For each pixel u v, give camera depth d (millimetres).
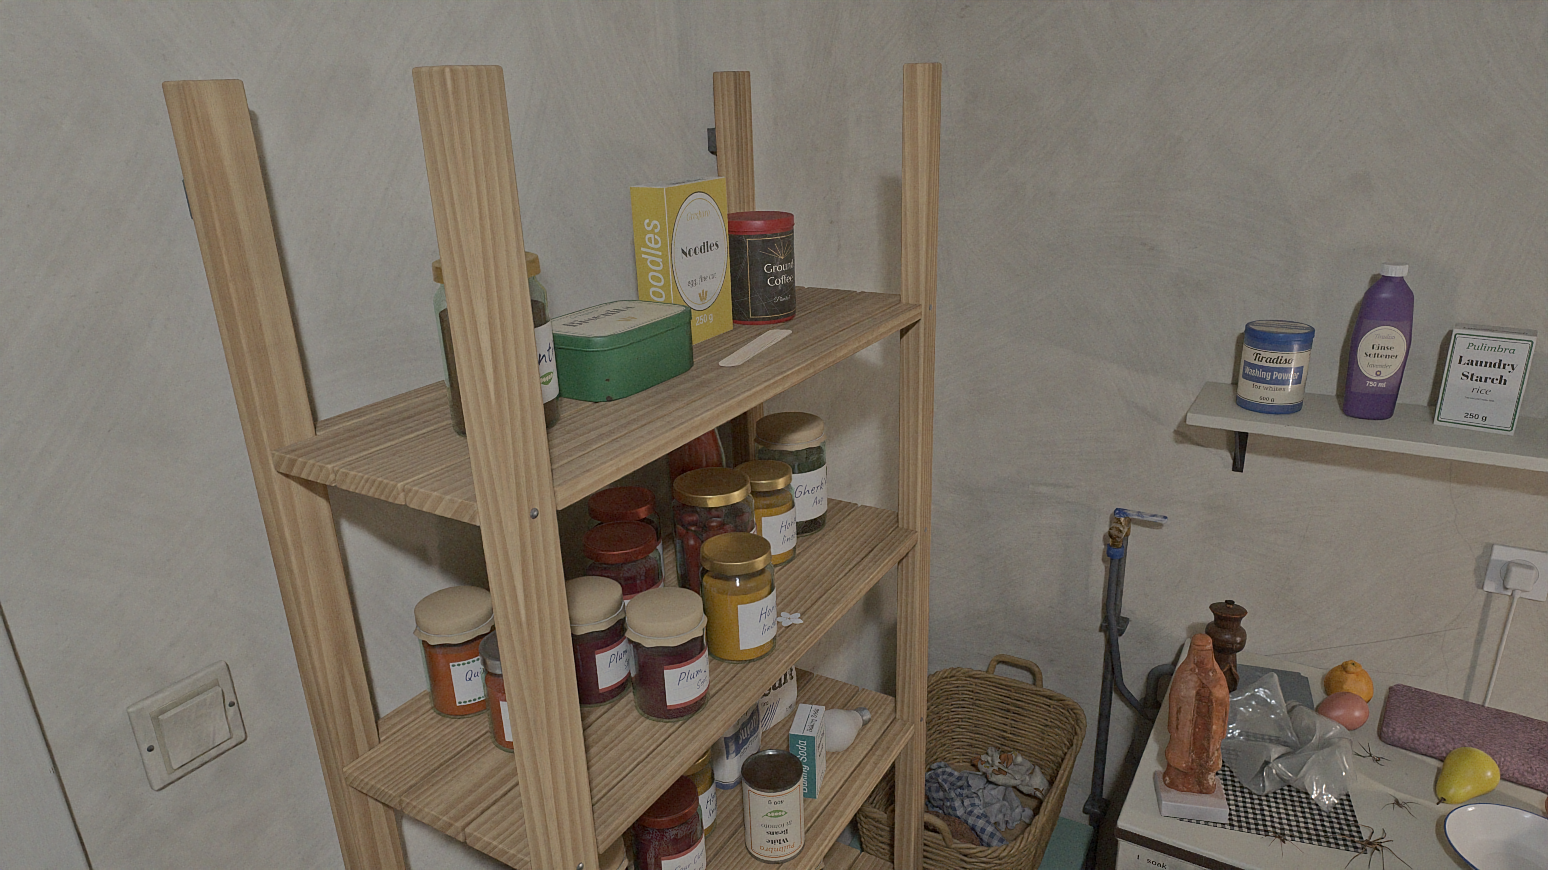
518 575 674
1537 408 1511
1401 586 1689
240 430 821
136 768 789
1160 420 1813
